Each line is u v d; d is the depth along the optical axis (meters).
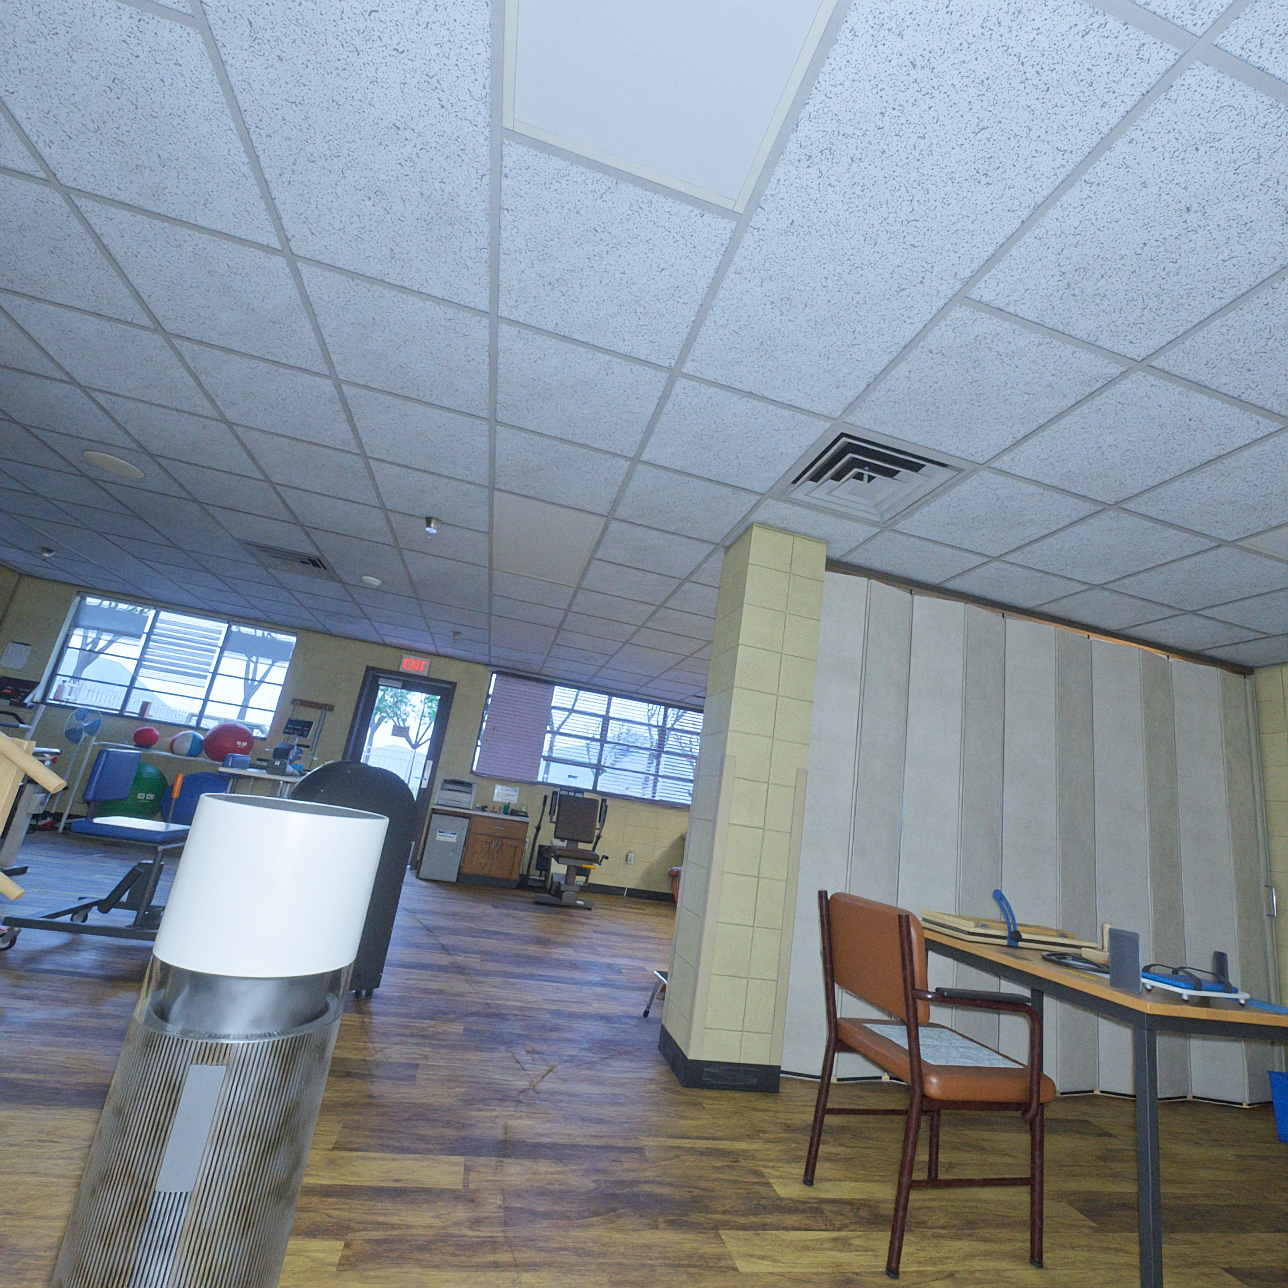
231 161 1.606
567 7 1.186
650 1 1.158
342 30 1.279
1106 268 1.532
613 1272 1.436
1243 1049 3.319
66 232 1.921
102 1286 0.657
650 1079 2.516
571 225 1.644
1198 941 3.441
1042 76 1.178
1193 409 1.934
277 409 2.743
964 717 3.311
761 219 1.546
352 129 1.479
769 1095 2.537
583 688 7.951
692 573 3.851
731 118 1.333
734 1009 2.599
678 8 1.162
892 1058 1.804
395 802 3.026
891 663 3.310
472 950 4.052
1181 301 1.586
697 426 2.411
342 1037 2.455
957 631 3.421
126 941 3.161
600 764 7.878
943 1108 1.684
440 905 5.333
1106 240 1.464
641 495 3.007
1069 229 1.453
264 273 1.970
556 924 5.302
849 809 3.047
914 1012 1.705
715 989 2.597
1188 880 3.518
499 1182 1.703
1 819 1.796
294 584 5.504
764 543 3.081
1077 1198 2.083
